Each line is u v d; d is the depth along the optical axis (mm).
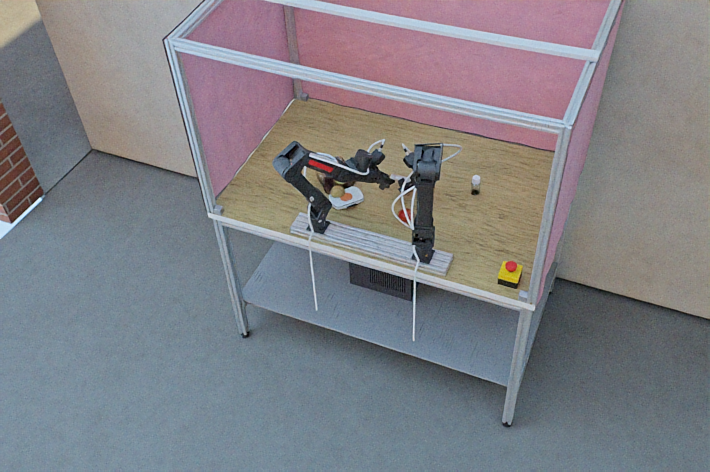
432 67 3201
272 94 3358
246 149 3269
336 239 2909
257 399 3425
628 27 2851
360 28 3213
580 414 3329
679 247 3423
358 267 3450
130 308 3807
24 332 3734
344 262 3645
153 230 4170
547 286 3505
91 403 3451
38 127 4799
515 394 3112
